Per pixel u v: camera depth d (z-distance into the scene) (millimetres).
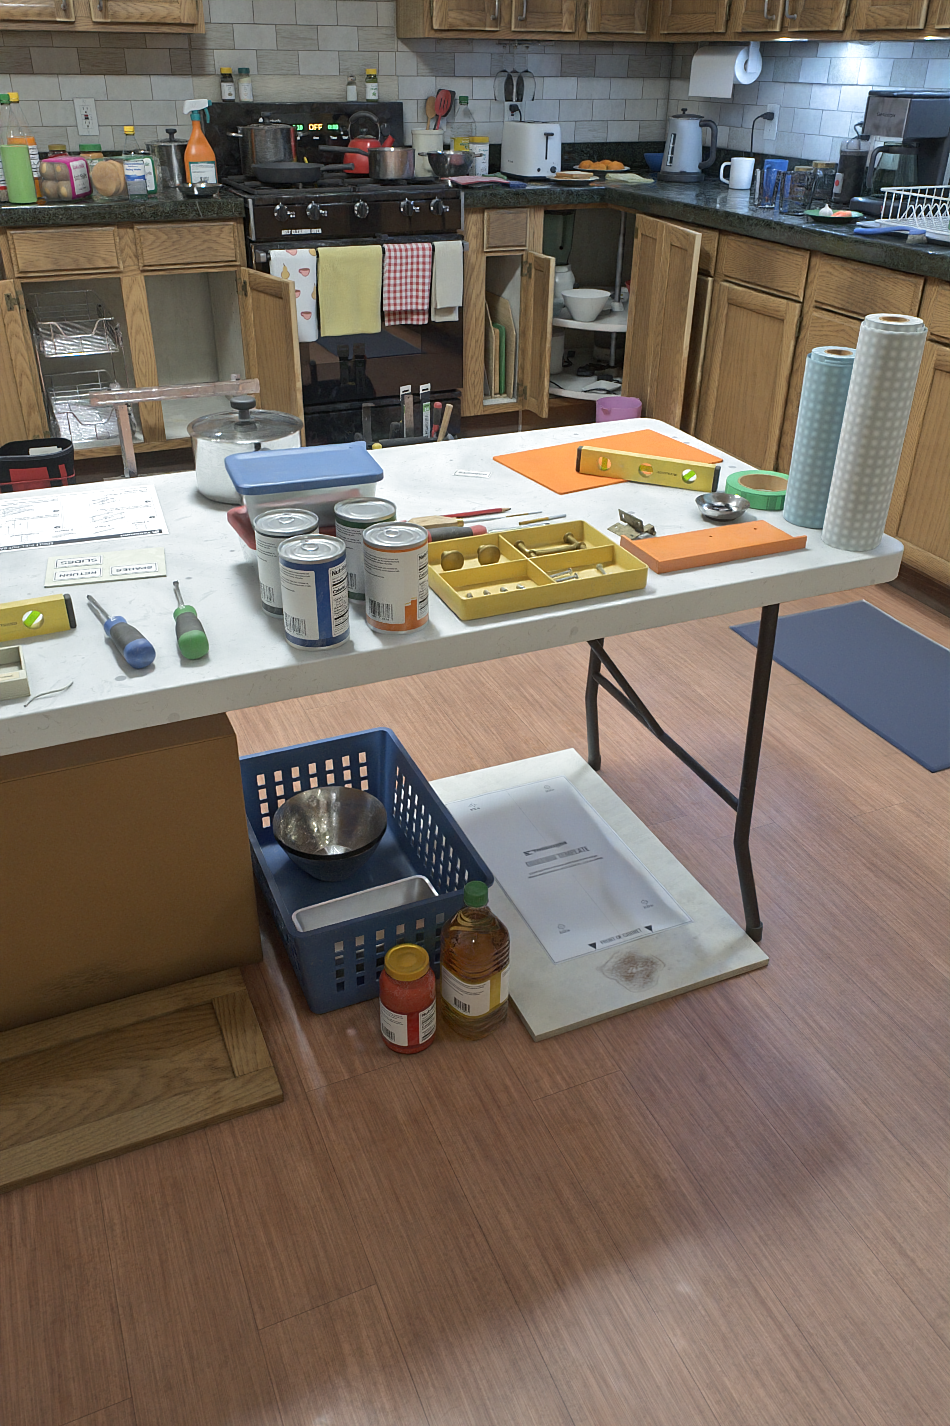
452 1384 1268
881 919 1963
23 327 3488
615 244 4788
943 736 2487
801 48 3828
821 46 3741
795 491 1568
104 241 3442
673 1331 1324
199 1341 1307
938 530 2892
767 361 3389
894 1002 1790
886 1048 1707
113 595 1358
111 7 3402
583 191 3966
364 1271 1385
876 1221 1453
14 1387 1260
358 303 3743
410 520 1516
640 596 1373
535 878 2024
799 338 3255
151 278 4119
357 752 2115
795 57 3863
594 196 3991
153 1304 1345
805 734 2497
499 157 4408
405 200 3699
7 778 1507
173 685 1168
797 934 1926
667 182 4137
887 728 2514
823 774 2358
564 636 1344
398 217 3724
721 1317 1340
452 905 1726
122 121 3838
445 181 4065
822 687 2674
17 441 3542
